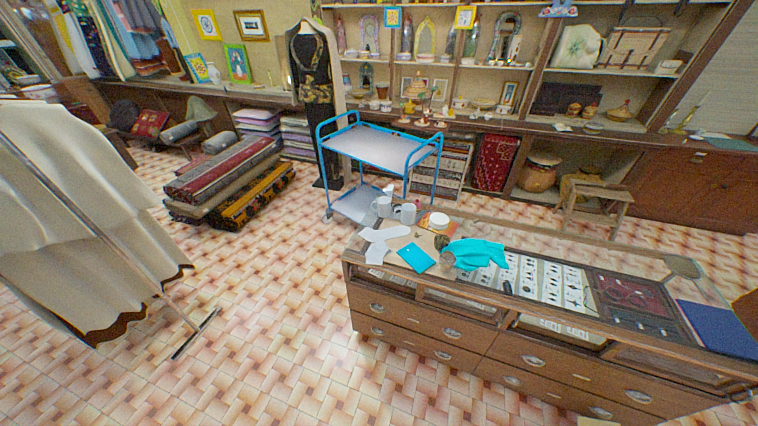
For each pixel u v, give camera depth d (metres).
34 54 3.746
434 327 1.316
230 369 1.615
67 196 1.074
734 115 2.219
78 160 1.064
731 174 2.137
